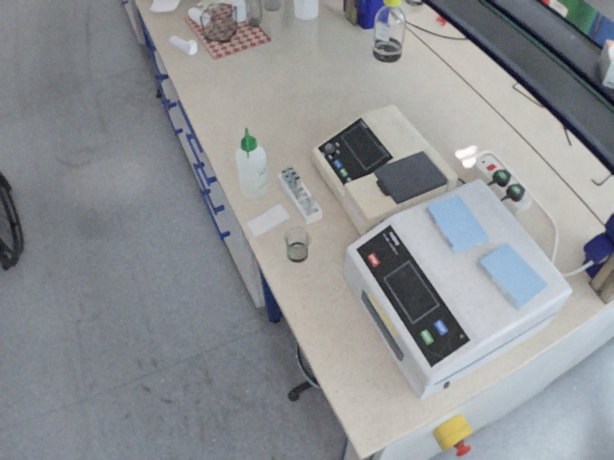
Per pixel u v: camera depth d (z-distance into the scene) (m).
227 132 1.463
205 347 2.012
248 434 1.796
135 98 2.971
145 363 1.963
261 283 1.859
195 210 2.441
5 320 2.059
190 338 2.035
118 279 2.203
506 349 1.020
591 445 1.714
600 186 1.337
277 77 1.619
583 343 1.394
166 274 2.222
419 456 1.415
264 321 2.085
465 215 1.034
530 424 1.788
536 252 0.995
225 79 1.617
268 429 1.809
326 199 1.309
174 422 1.818
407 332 0.942
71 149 2.714
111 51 3.299
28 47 3.403
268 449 1.762
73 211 2.441
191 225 2.387
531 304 0.922
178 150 2.691
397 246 1.021
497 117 1.506
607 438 1.725
